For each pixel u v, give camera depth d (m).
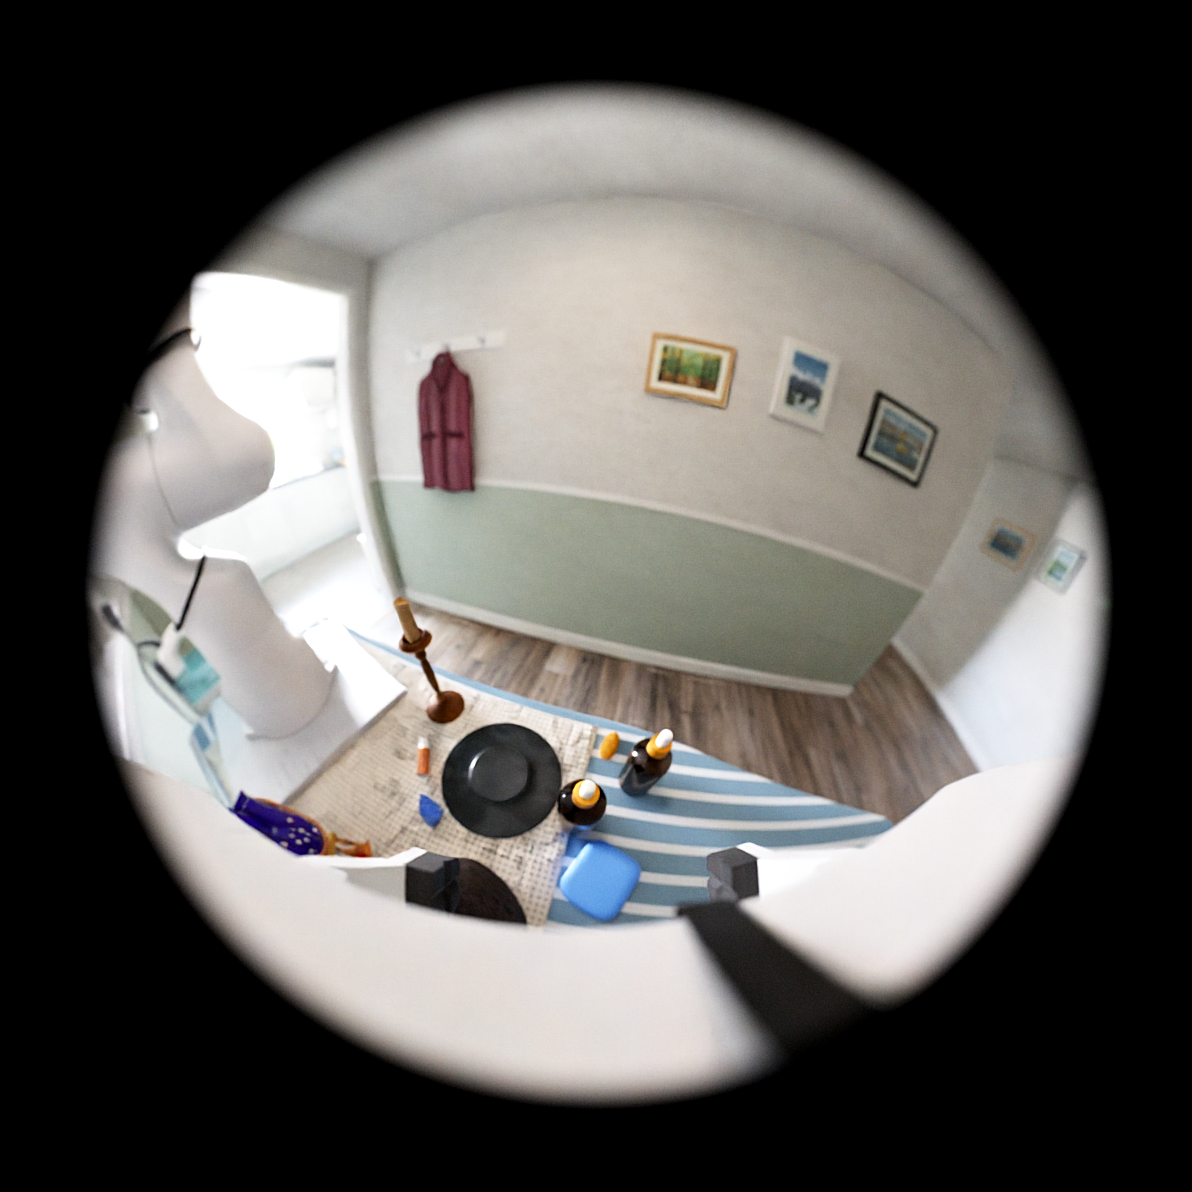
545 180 0.332
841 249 0.333
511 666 1.453
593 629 1.566
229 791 0.116
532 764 0.283
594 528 1.230
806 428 0.787
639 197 0.405
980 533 1.081
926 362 0.440
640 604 1.404
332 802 0.179
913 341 0.422
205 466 0.086
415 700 0.325
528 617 1.626
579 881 0.173
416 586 1.723
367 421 1.088
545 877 0.182
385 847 0.165
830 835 0.205
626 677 1.496
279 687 0.198
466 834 0.203
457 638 1.562
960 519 0.686
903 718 1.235
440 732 0.296
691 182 0.298
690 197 0.366
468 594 1.638
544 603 1.537
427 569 1.605
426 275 0.643
